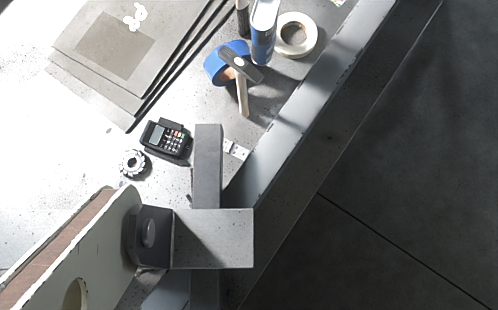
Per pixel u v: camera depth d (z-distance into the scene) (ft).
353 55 3.307
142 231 2.042
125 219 2.008
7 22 3.822
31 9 3.852
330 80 3.258
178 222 2.747
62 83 3.654
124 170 3.445
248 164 3.105
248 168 3.098
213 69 3.324
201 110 3.620
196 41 3.743
